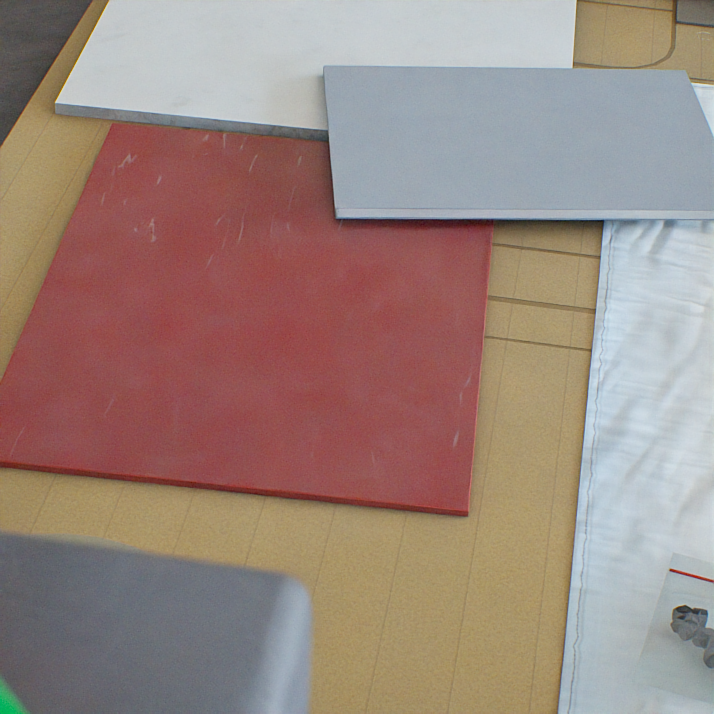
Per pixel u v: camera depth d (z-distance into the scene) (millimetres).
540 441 1108
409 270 1240
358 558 1019
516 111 1394
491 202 1288
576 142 1360
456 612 989
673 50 1528
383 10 1541
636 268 1261
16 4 1574
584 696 942
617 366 1170
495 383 1152
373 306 1205
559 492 1071
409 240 1270
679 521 1054
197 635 262
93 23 1522
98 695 252
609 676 954
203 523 1037
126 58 1454
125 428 1094
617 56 1514
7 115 1422
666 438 1114
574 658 964
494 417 1125
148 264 1233
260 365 1149
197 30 1498
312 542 1028
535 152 1346
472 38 1507
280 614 267
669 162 1343
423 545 1030
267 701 254
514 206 1285
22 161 1342
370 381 1140
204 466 1069
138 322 1180
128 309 1191
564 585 1009
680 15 1574
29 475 1063
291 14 1528
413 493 1058
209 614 265
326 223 1283
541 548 1032
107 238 1256
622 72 1452
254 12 1528
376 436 1098
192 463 1071
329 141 1362
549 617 988
